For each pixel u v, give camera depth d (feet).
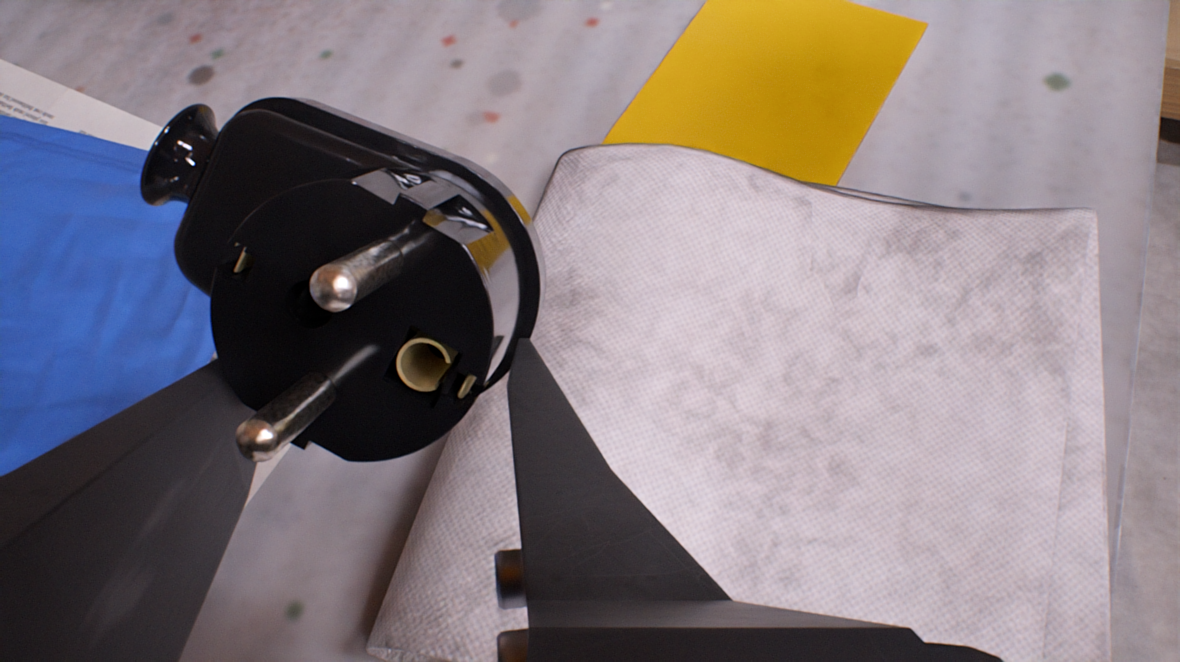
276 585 0.763
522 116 1.015
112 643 0.312
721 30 1.043
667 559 0.250
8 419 0.863
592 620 0.179
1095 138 0.910
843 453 0.745
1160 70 0.948
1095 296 0.778
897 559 0.695
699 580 0.241
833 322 0.806
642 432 0.726
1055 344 0.763
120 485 0.311
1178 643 3.333
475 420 0.752
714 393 0.764
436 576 0.663
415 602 0.660
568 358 0.755
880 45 0.998
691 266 0.811
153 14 1.189
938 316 0.797
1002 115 0.939
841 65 0.991
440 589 0.652
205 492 0.362
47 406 0.866
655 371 0.755
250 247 0.354
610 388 0.736
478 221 0.399
